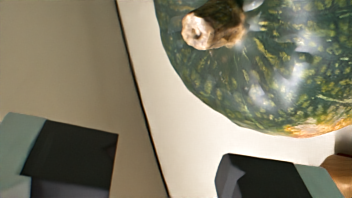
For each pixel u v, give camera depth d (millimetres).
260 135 185
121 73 193
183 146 210
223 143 197
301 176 64
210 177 213
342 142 170
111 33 184
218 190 64
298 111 108
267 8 98
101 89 185
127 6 182
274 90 105
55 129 51
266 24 100
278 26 98
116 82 191
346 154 171
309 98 105
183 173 221
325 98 106
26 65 150
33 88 154
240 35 103
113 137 55
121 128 199
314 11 94
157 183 226
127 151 204
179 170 221
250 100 109
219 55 108
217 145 200
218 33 96
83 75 175
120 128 198
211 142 200
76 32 167
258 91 107
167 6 108
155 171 223
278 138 182
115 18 184
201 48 96
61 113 168
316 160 179
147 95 204
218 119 191
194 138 204
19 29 144
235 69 107
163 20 111
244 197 54
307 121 112
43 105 160
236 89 109
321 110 109
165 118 206
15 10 141
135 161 210
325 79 102
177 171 222
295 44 98
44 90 159
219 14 96
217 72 110
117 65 190
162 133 213
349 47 98
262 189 57
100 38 179
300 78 101
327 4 93
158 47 186
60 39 161
